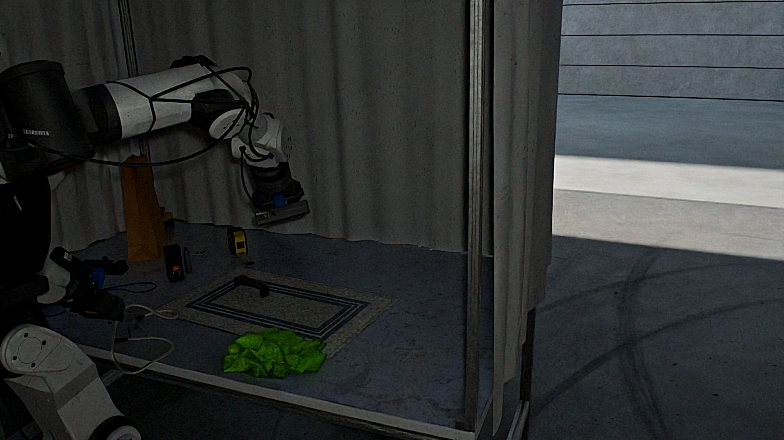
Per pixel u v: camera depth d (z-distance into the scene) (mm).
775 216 4471
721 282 3370
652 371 2533
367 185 2074
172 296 1721
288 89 2061
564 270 3611
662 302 3156
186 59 991
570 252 3891
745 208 4683
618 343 2768
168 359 1385
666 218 4500
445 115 1877
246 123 1037
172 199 2429
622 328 2903
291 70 2035
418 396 1223
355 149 2034
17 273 977
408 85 1908
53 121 828
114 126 887
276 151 1234
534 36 1190
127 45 2209
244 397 1318
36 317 1076
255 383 1283
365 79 1951
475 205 976
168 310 1613
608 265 3664
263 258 1992
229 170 2242
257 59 2052
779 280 3366
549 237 1839
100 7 2111
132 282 1825
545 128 1481
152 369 1388
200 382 1355
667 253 3821
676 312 3041
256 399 1309
